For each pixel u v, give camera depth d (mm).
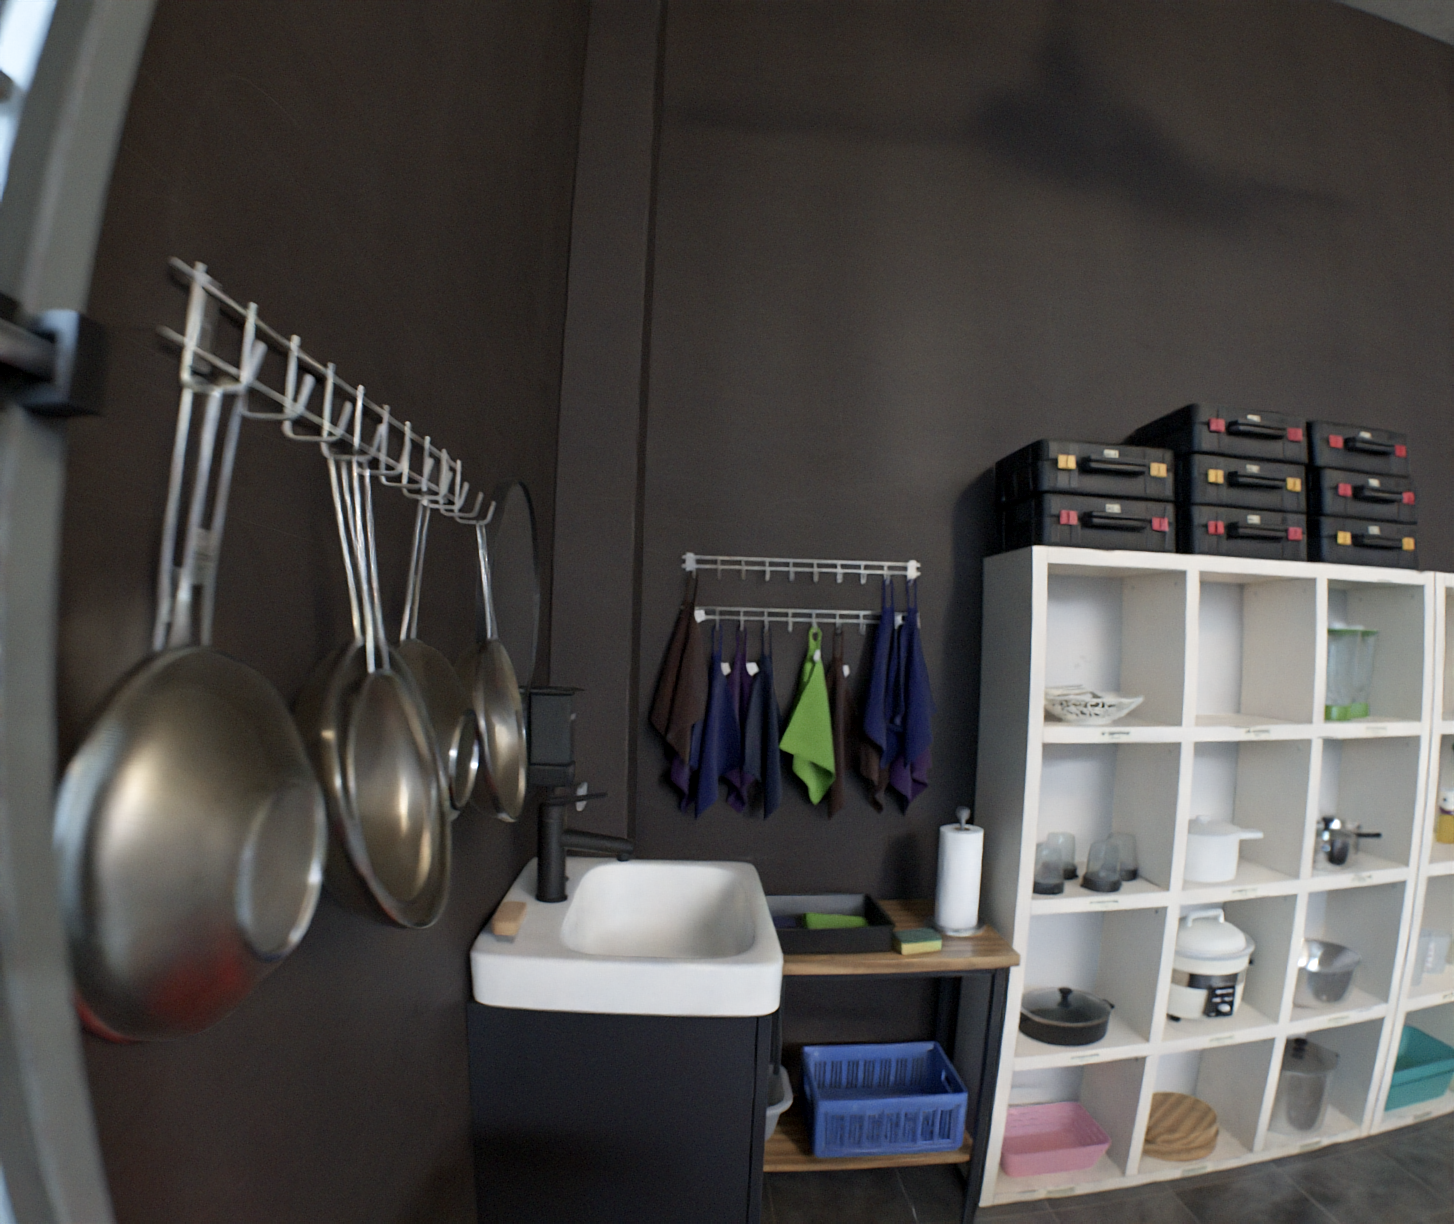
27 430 241
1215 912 1950
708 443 2123
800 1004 2111
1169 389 2156
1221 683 2138
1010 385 2144
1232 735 1814
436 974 920
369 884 484
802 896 1961
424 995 870
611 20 1760
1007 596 1958
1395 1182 1582
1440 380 2184
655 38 1762
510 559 1248
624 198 1755
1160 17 2176
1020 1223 1703
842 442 2131
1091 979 2119
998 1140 1788
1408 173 2194
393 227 709
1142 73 2171
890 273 2141
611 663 1742
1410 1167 1625
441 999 936
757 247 2133
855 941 1729
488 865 1202
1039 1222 1699
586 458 1746
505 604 1223
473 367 1038
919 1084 2115
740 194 2134
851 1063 2012
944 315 2142
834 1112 1747
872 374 2136
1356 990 1936
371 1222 654
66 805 293
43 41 215
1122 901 1802
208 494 446
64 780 297
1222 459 1824
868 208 2142
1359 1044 1896
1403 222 2189
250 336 454
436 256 845
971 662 2132
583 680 1740
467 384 1015
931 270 2143
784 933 1721
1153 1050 1800
